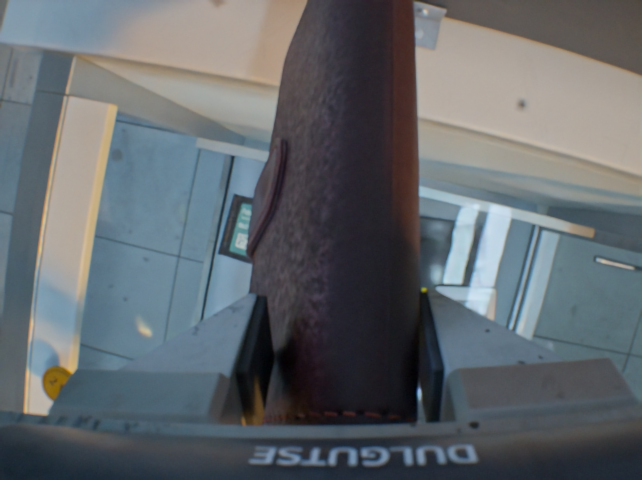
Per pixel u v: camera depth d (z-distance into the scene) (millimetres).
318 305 95
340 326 89
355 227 95
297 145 138
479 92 264
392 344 85
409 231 96
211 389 72
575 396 65
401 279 91
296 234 116
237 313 98
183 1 267
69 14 270
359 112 107
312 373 90
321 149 114
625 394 64
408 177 101
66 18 271
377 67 110
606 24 205
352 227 96
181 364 83
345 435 55
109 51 271
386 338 85
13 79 1232
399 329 86
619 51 230
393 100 106
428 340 88
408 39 118
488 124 265
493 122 265
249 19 266
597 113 261
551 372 71
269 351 105
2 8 1216
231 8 266
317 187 110
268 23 266
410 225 97
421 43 261
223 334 91
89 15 270
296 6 264
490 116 265
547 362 77
